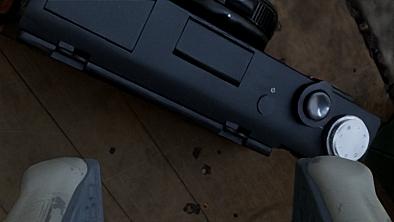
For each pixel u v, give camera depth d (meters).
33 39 0.139
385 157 0.246
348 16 0.251
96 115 0.215
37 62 0.203
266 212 0.250
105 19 0.144
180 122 0.228
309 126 0.169
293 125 0.170
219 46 0.157
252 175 0.245
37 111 0.206
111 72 0.149
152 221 0.230
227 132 0.165
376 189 0.272
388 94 0.267
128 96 0.218
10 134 0.204
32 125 0.206
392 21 0.258
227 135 0.165
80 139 0.214
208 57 0.156
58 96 0.208
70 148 0.213
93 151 0.216
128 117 0.219
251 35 0.168
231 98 0.161
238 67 0.160
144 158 0.225
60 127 0.210
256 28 0.168
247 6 0.163
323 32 0.247
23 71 0.202
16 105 0.203
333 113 0.172
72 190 0.098
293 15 0.240
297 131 0.171
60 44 0.142
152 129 0.224
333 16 0.248
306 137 0.173
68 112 0.210
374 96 0.263
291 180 0.253
